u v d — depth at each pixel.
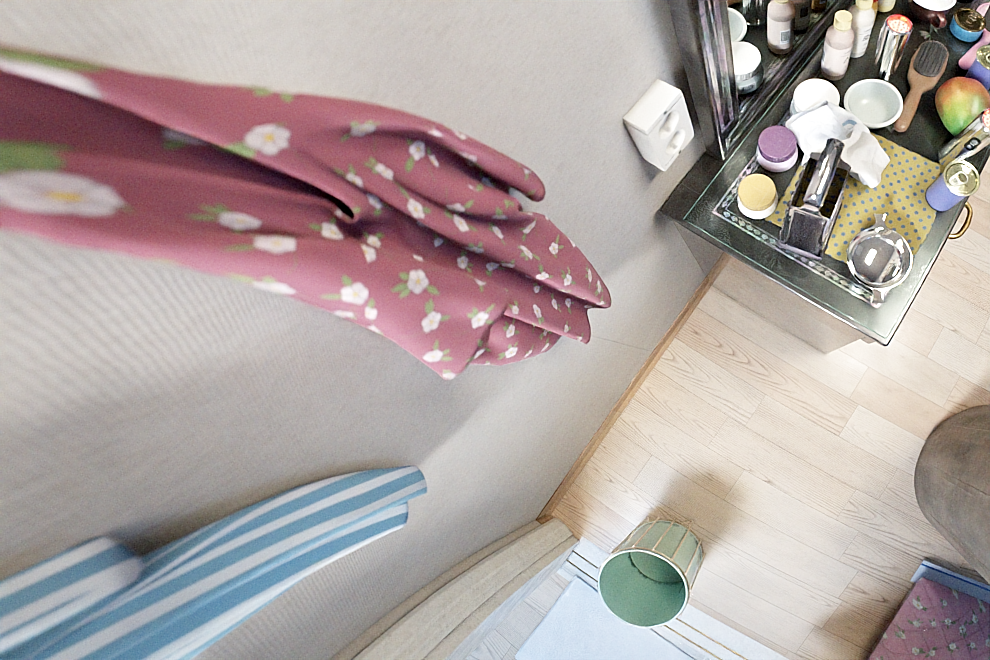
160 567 0.266
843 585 1.156
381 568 0.544
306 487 0.327
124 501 0.264
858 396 1.364
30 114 0.150
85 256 0.193
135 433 0.245
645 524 1.148
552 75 0.428
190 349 0.237
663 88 0.595
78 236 0.152
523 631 1.071
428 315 0.298
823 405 1.354
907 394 1.366
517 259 0.418
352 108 0.215
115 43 0.169
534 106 0.429
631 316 1.014
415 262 0.283
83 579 0.240
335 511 0.341
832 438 1.320
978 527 0.748
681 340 1.413
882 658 0.980
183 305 0.223
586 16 0.423
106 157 0.154
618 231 0.743
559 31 0.403
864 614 1.120
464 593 0.711
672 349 1.403
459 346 0.344
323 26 0.212
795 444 1.313
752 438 1.317
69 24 0.163
